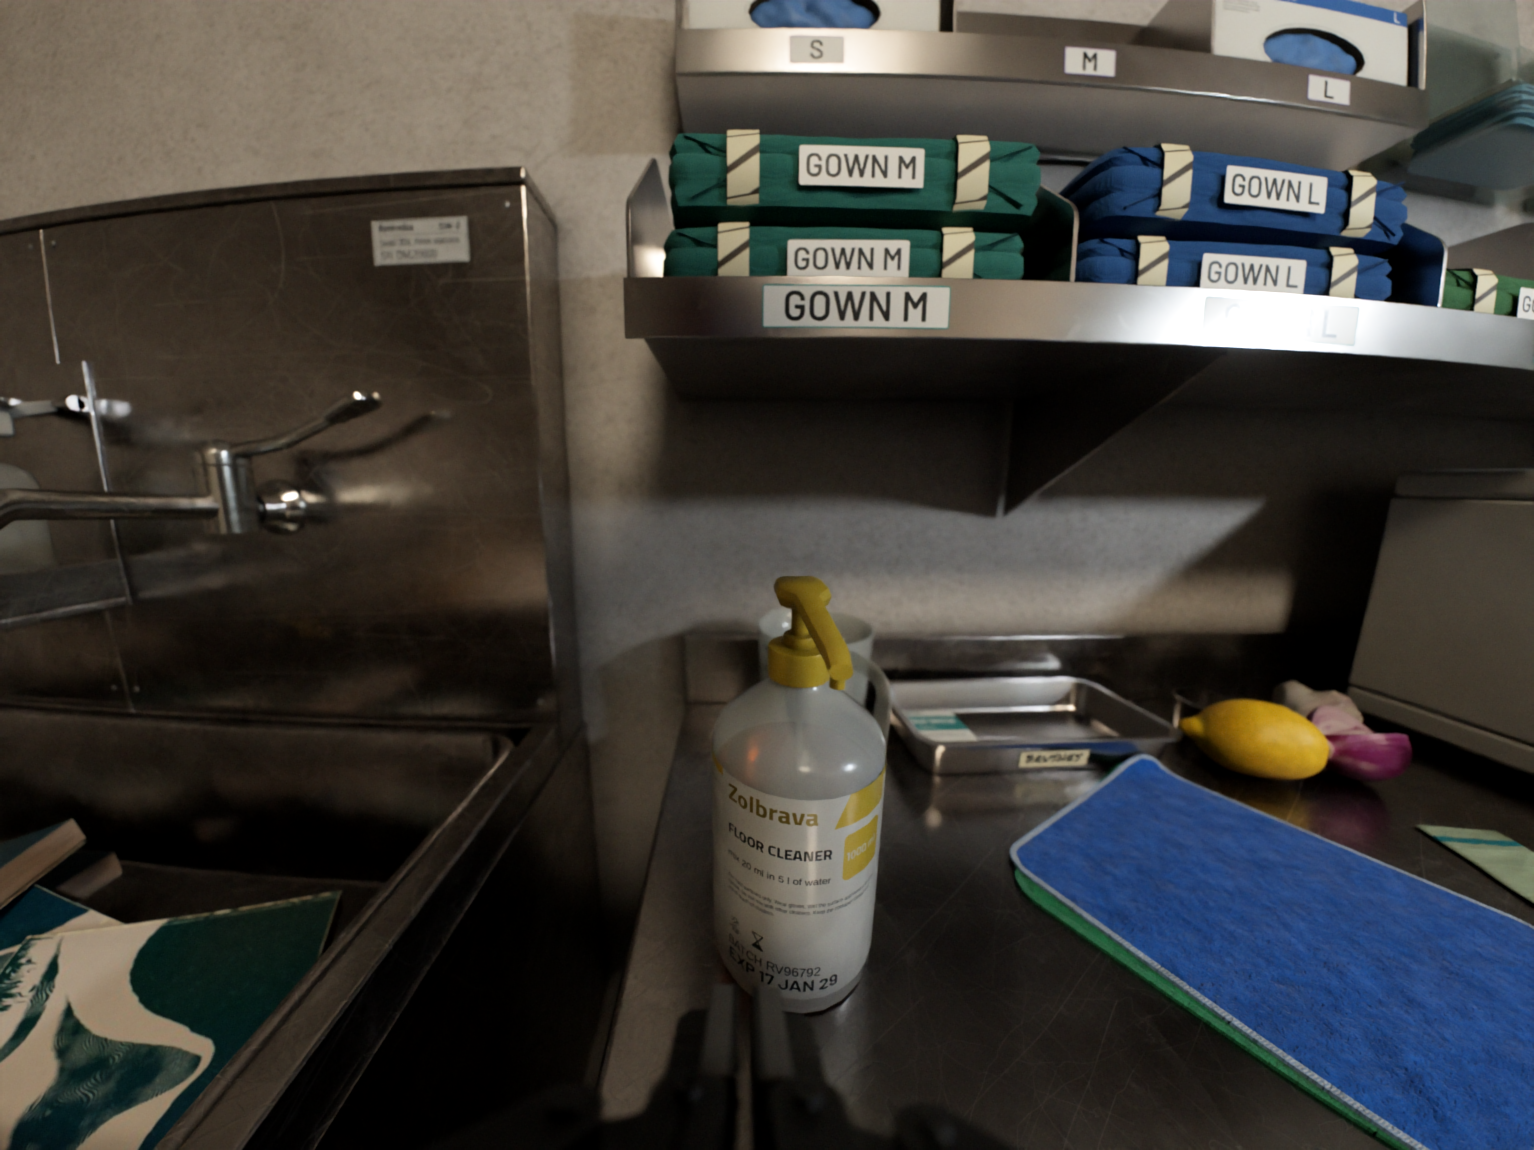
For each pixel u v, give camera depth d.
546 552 0.451
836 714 0.208
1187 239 0.262
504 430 0.429
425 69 0.442
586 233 0.470
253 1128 0.154
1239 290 0.236
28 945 0.299
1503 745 0.340
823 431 0.505
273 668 0.474
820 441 0.507
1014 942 0.241
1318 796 0.345
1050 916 0.256
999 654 0.521
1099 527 0.521
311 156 0.456
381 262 0.402
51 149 0.450
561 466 0.489
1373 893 0.247
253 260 0.402
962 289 0.238
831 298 0.239
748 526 0.524
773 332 0.242
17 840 0.380
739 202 0.246
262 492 0.417
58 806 0.483
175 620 0.465
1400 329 0.237
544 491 0.445
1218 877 0.270
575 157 0.457
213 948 0.343
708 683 0.529
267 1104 0.162
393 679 0.474
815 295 0.238
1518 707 0.332
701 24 0.366
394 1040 0.227
